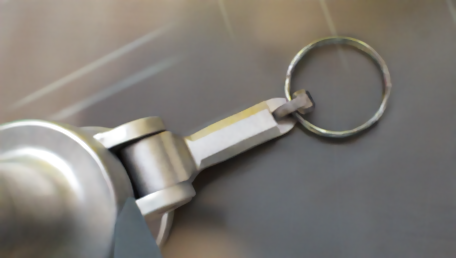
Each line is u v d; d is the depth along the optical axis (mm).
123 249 99
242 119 148
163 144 138
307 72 153
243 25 157
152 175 134
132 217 113
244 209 154
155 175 134
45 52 171
